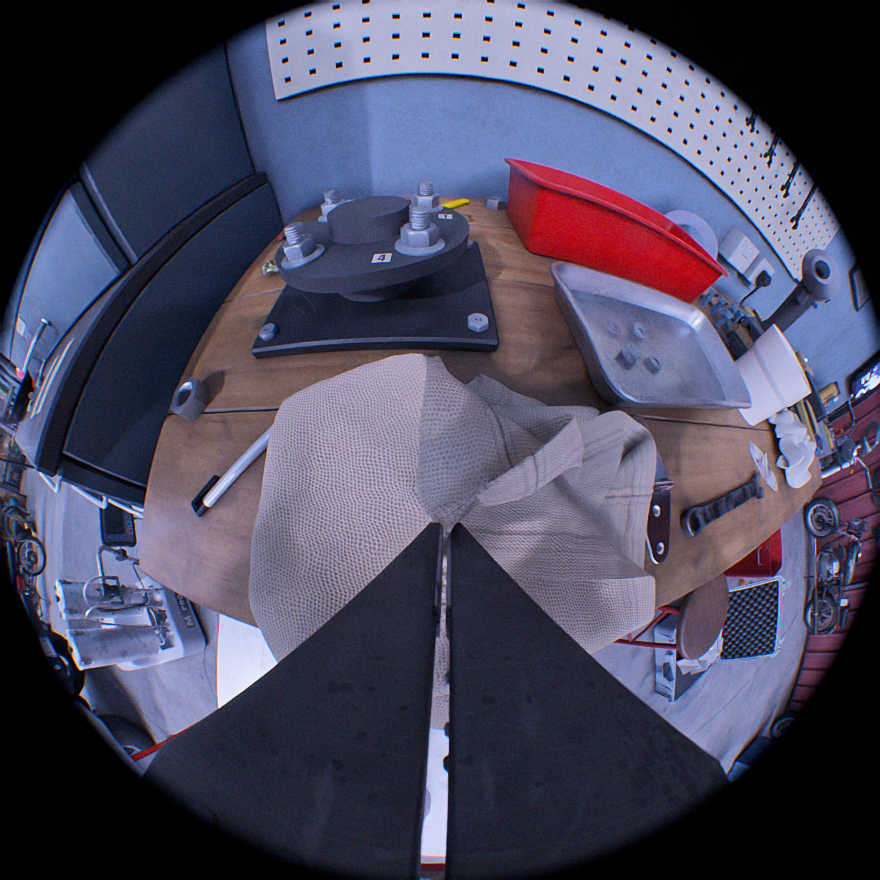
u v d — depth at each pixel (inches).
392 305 6.49
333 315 6.32
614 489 4.76
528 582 3.64
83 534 24.48
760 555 21.78
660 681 23.33
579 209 6.27
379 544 4.02
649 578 3.46
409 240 4.45
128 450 4.70
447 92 5.20
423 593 2.13
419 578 2.35
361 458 4.65
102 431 3.48
